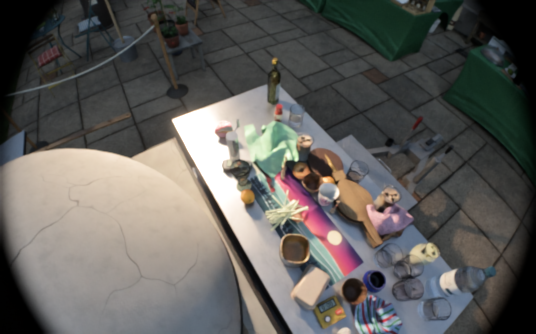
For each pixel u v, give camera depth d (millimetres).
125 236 529
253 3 4483
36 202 497
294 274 919
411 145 1973
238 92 2989
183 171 1162
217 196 1092
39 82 3145
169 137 2569
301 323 826
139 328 439
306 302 805
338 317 817
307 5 4378
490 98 2518
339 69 3317
